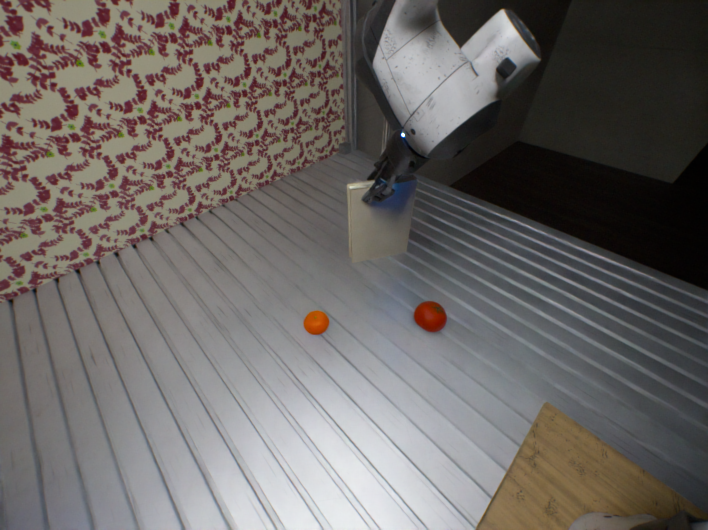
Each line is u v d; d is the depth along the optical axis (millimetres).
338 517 398
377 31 295
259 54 806
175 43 671
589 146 2714
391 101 334
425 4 266
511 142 3033
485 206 901
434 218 866
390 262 742
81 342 606
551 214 2194
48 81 568
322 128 1083
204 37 702
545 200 2325
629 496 394
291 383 531
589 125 2639
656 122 2332
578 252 746
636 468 415
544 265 718
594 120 2597
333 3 877
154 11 621
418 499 409
